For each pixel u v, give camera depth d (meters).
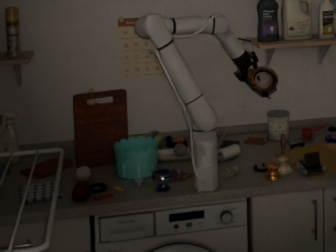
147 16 2.397
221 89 3.193
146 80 3.102
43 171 2.723
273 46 3.004
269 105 3.260
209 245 2.568
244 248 2.604
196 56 3.147
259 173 2.687
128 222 2.478
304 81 3.292
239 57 2.694
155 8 3.077
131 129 3.108
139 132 3.119
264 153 2.927
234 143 3.049
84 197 2.434
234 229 2.586
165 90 3.128
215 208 2.554
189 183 2.594
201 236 2.556
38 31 2.962
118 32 3.047
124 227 2.476
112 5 3.029
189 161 2.843
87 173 2.618
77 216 2.386
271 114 3.110
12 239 1.577
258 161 2.827
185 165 2.795
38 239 2.388
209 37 3.153
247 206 2.660
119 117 2.819
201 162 2.502
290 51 3.258
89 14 3.008
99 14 3.019
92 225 2.785
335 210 2.660
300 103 3.299
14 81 2.960
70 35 2.998
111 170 2.752
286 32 3.110
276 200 2.594
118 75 3.068
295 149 2.969
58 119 3.023
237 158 2.869
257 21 3.202
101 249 2.467
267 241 2.603
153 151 2.681
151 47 3.090
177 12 3.104
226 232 2.579
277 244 2.614
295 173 2.679
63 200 2.451
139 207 2.437
